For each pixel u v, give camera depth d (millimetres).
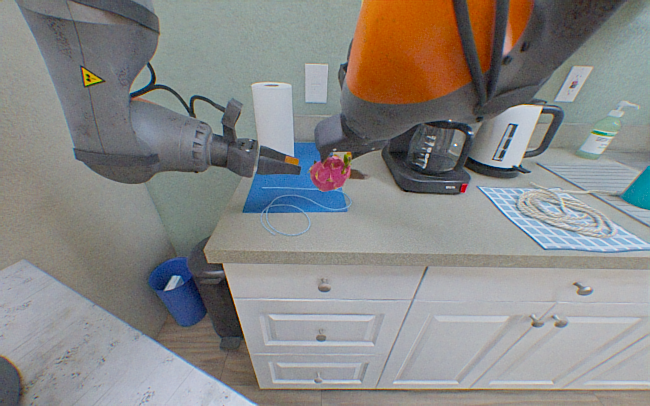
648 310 648
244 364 1120
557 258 490
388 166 775
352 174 748
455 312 646
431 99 196
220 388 260
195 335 1220
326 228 532
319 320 665
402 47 169
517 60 180
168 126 402
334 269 541
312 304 619
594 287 588
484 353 794
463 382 926
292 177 716
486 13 146
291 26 776
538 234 537
